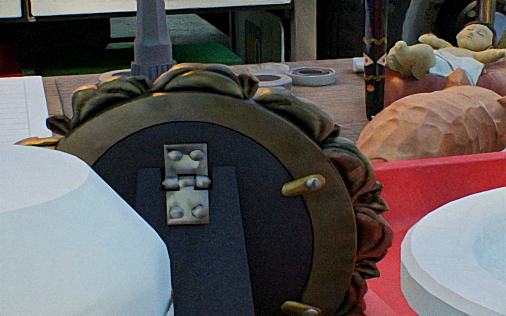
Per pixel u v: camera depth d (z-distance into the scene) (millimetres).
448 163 494
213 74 300
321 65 834
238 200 312
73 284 208
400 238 477
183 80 301
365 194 326
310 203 320
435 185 493
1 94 735
